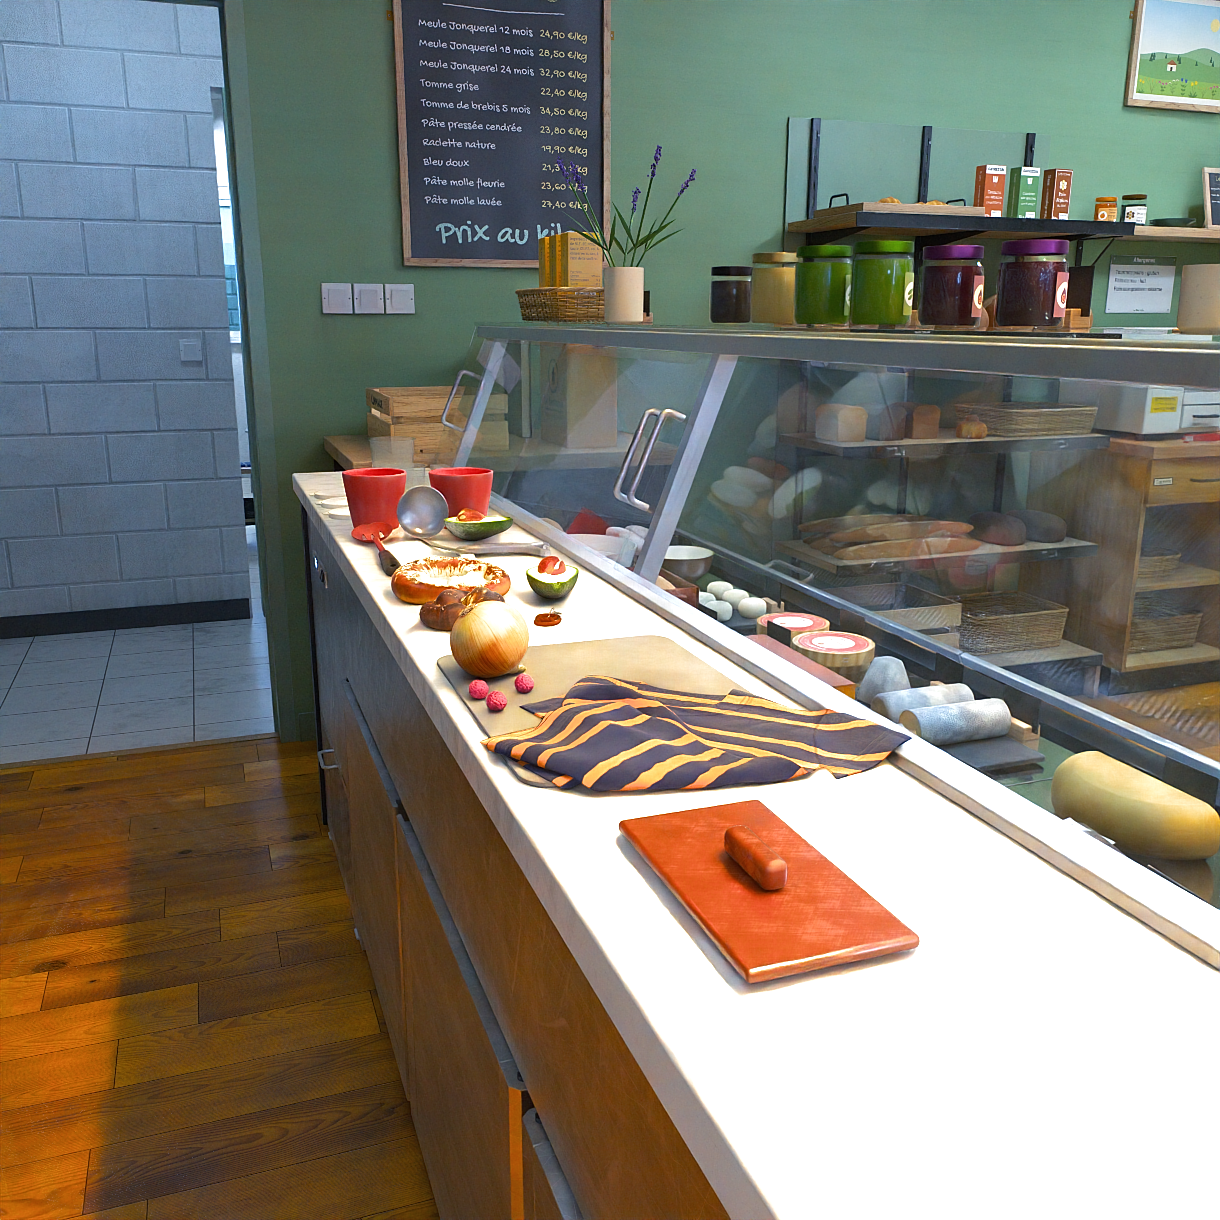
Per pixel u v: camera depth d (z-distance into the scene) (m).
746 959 0.605
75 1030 2.021
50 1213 1.609
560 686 1.081
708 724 0.974
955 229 3.263
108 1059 1.943
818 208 3.553
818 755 0.916
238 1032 2.017
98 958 2.248
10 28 4.005
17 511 4.385
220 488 4.622
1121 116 3.866
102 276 4.291
